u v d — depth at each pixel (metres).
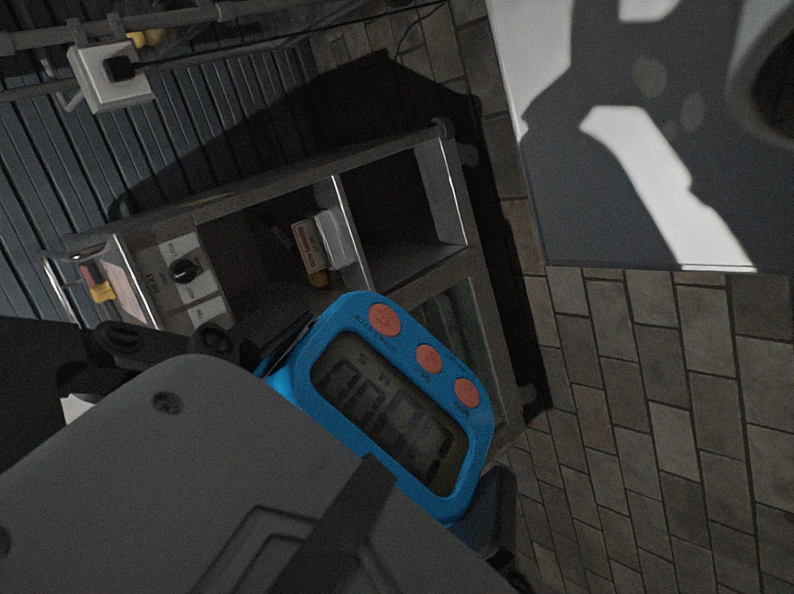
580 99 0.206
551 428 1.625
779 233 0.174
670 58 0.177
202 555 0.078
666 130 0.187
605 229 0.220
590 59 0.197
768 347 1.055
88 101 0.928
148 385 0.098
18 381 0.106
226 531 0.083
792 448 1.100
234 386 0.109
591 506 1.630
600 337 1.348
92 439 0.083
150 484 0.082
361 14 1.514
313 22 1.353
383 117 1.616
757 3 0.065
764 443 1.141
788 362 1.039
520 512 1.925
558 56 0.206
